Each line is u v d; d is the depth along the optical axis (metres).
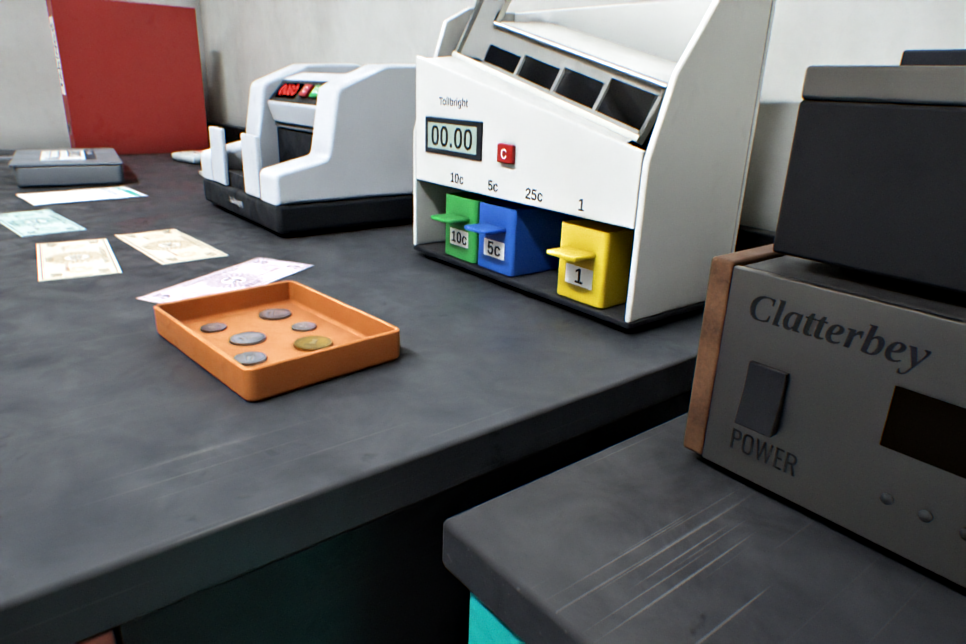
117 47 1.429
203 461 0.327
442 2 0.927
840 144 0.270
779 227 0.297
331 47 1.193
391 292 0.596
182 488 0.305
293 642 0.327
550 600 0.247
